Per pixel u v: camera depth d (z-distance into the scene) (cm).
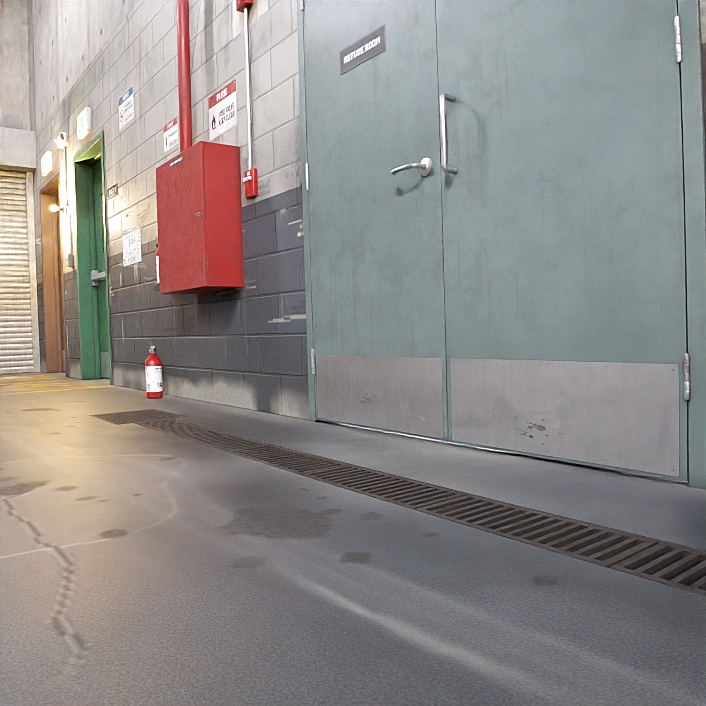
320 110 280.7
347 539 129.0
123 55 492.3
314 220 288.2
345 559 117.8
